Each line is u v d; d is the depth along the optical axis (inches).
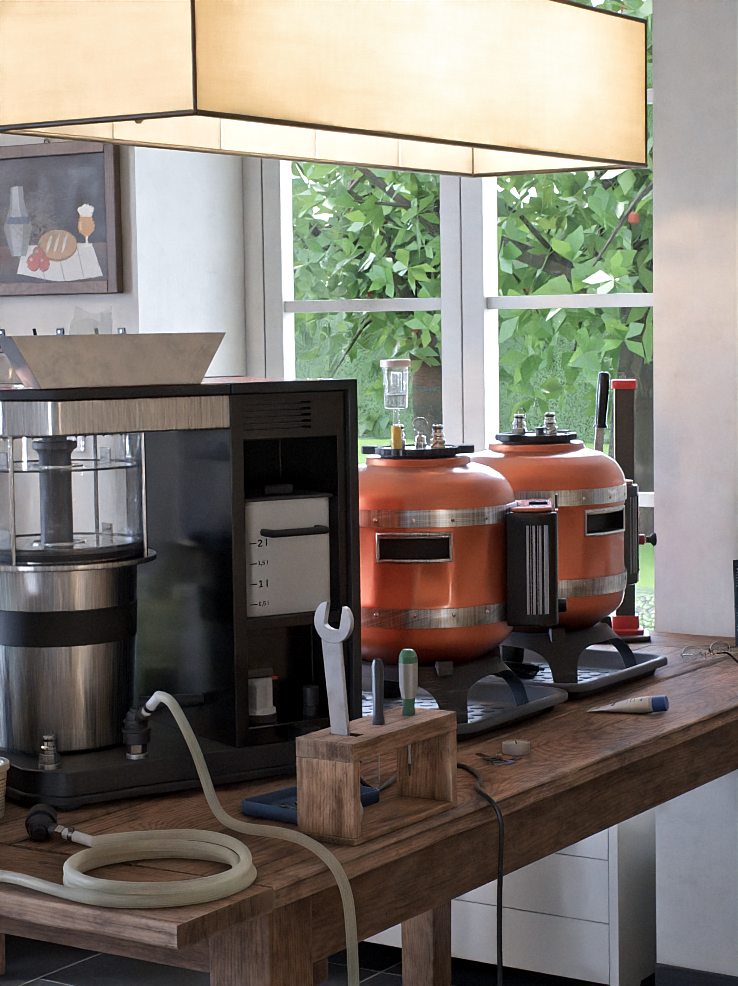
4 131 109.41
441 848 102.70
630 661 138.11
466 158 148.44
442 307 185.88
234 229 195.97
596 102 135.67
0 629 106.45
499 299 183.28
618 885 161.82
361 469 122.42
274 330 195.97
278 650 111.74
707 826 158.71
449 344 185.78
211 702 109.43
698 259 155.64
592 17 134.84
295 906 92.02
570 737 119.03
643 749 117.76
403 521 118.90
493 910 168.03
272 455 114.25
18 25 106.88
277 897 88.83
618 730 120.85
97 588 106.18
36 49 106.35
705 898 159.25
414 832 97.83
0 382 104.72
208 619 109.20
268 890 88.20
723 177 154.09
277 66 106.68
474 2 122.59
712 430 156.05
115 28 103.49
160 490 112.94
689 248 155.96
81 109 105.05
